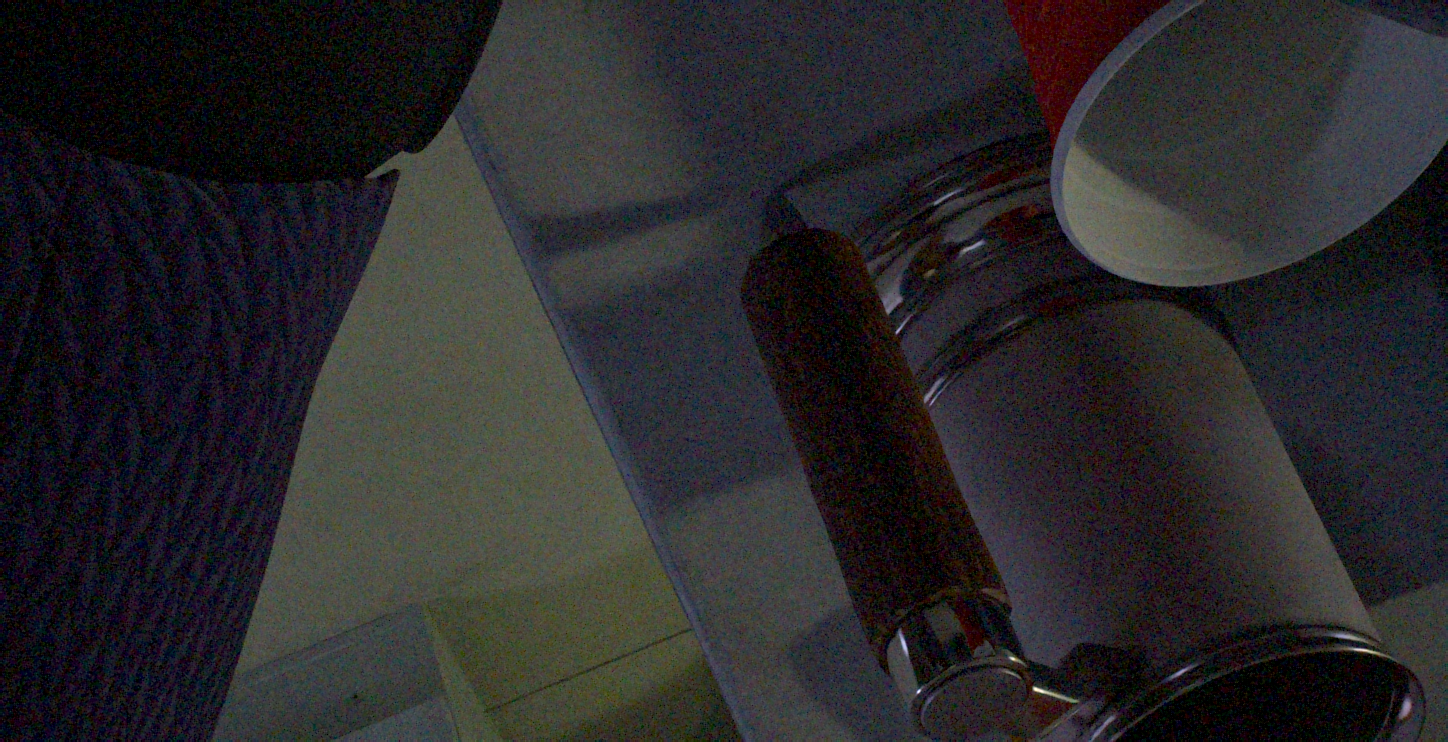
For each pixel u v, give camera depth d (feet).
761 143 2.298
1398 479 2.850
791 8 2.211
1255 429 2.291
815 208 2.365
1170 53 2.057
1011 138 2.373
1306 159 1.993
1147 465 2.230
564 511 7.028
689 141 2.275
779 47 2.234
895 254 2.374
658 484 2.545
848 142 2.325
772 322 2.202
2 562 1.216
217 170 1.355
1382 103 1.967
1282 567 2.186
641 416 2.478
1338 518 2.867
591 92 2.212
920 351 2.365
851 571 2.073
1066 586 2.209
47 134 1.318
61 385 1.249
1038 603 2.224
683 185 2.306
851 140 2.324
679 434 2.508
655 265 2.359
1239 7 2.053
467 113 2.195
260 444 1.308
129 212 1.310
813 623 2.745
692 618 2.700
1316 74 2.002
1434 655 3.087
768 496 2.598
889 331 2.193
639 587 7.307
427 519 6.909
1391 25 1.948
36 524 1.226
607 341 2.404
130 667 1.260
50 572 1.227
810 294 2.195
